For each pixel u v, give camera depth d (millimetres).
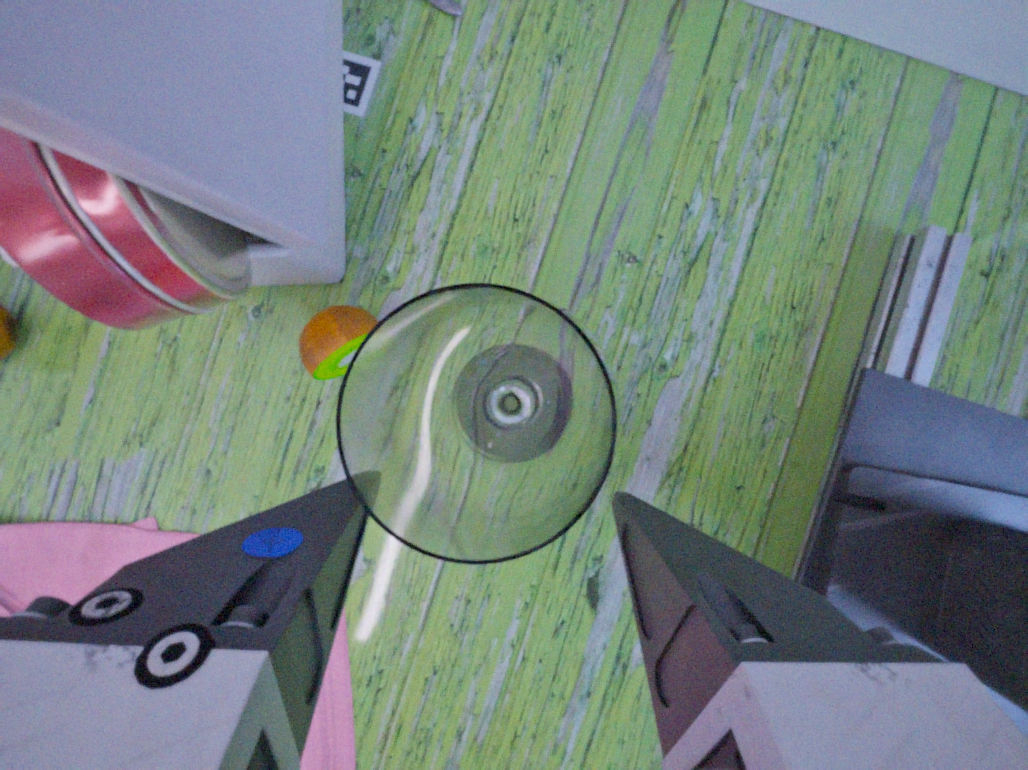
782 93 316
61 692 51
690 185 316
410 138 317
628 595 313
